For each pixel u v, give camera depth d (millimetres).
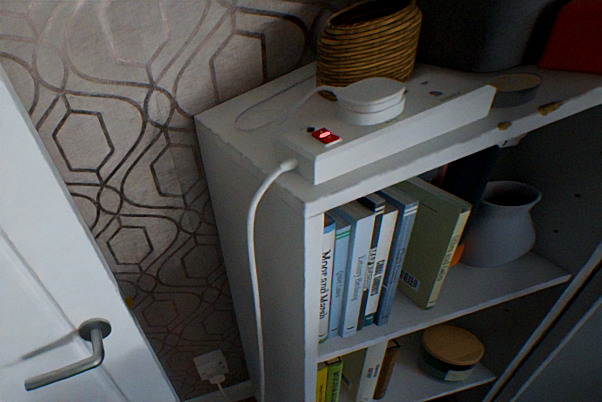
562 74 315
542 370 606
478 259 495
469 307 485
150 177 611
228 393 1128
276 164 382
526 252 470
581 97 292
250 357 934
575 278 468
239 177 460
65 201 375
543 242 486
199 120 529
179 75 512
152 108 536
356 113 323
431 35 384
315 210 330
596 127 389
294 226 362
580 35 296
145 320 858
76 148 559
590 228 430
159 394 666
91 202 626
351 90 334
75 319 497
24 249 407
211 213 679
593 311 491
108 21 458
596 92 291
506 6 315
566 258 467
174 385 1076
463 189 431
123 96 519
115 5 448
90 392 629
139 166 595
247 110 493
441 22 369
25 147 332
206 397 1137
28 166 344
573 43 301
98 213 643
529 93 301
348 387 706
